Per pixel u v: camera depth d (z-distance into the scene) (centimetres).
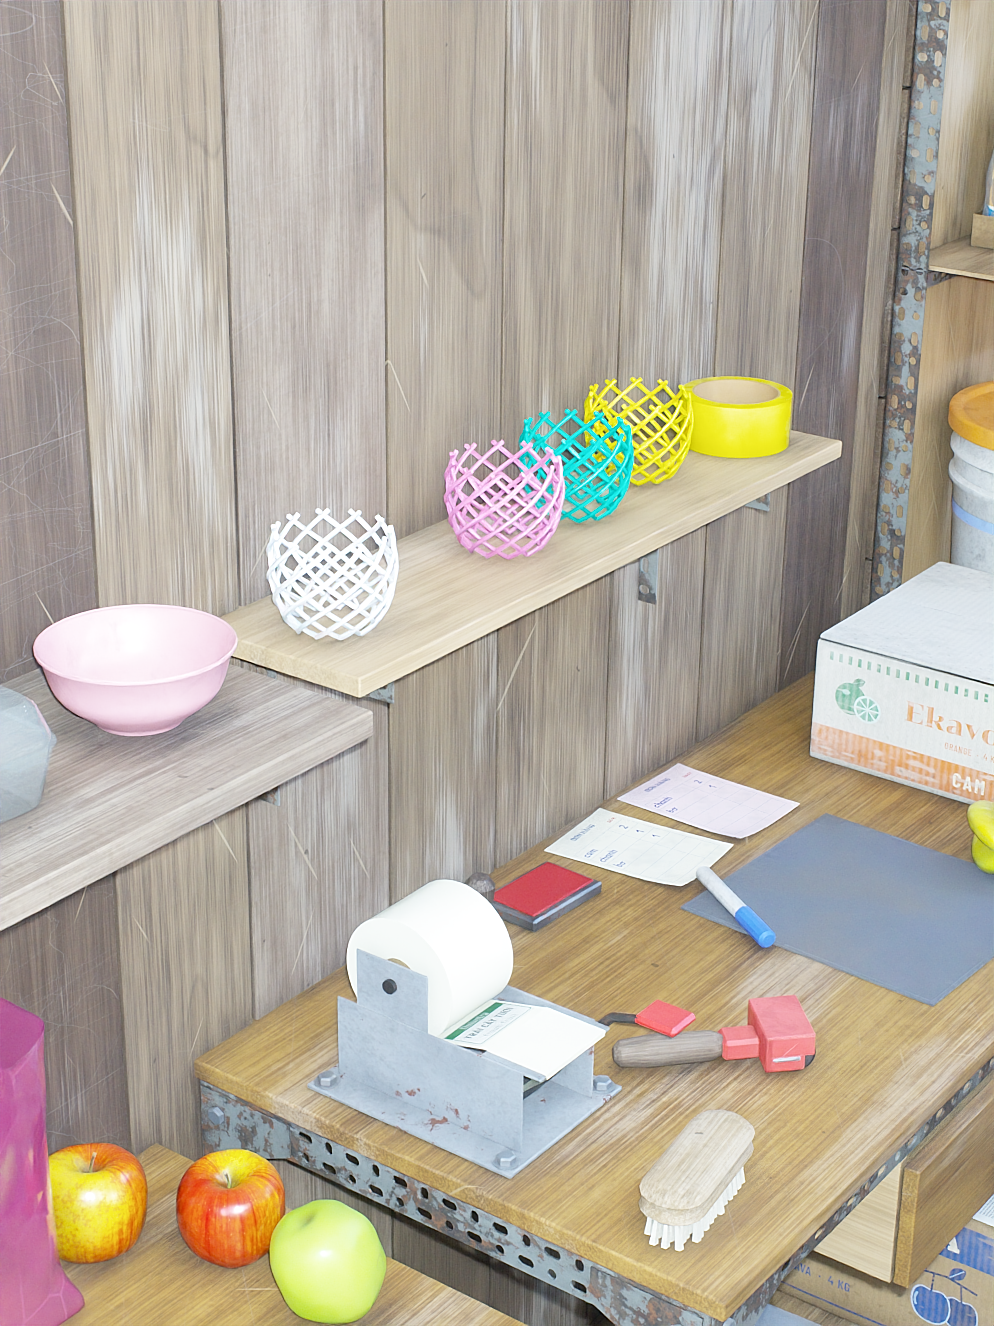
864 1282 254.9
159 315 164.4
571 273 204.7
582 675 222.9
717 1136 171.7
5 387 154.3
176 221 163.5
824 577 259.7
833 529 258.6
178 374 167.5
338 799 195.9
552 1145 178.3
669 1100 184.1
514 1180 174.2
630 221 210.3
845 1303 257.4
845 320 248.6
